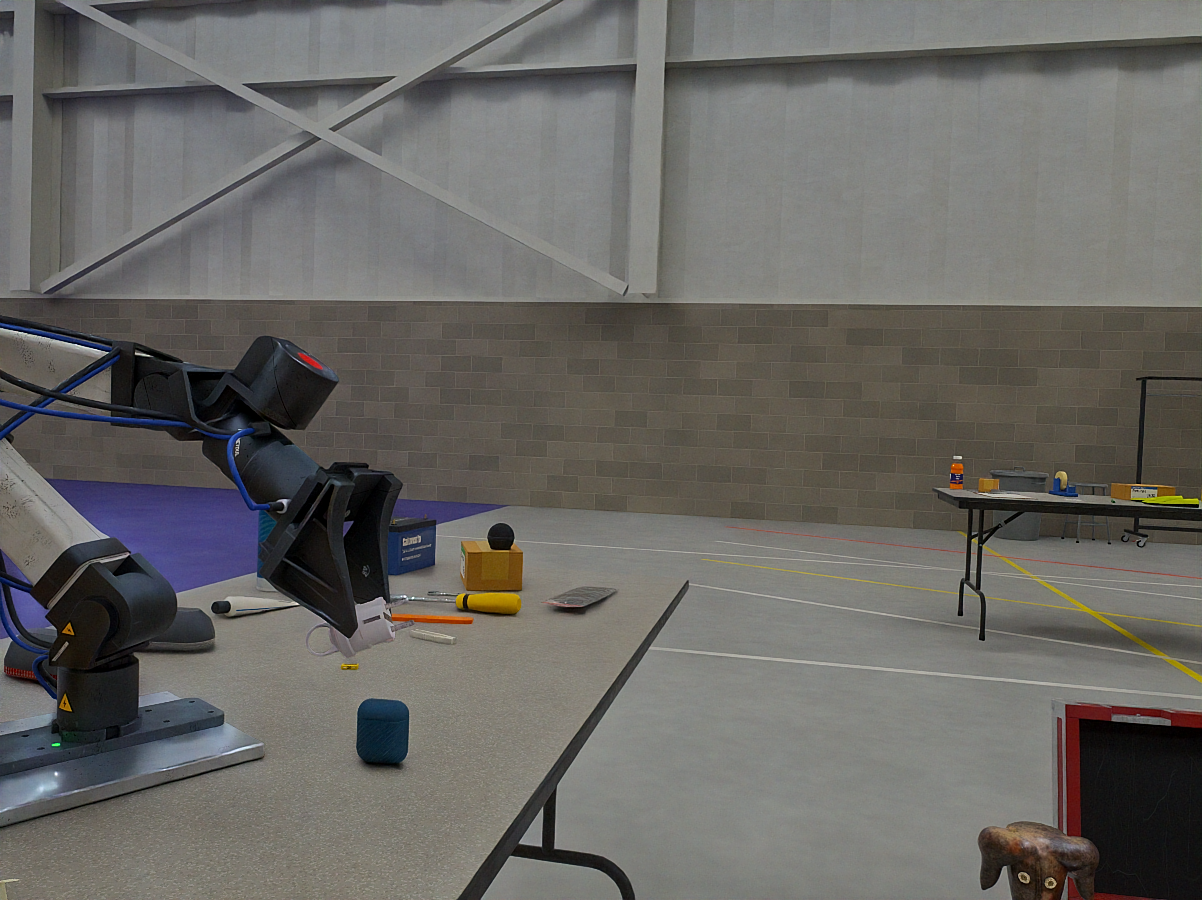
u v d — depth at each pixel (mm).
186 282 12082
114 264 12349
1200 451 9412
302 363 728
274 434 747
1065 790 1635
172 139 12115
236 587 1548
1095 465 9630
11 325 740
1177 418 9452
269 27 11723
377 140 11453
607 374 10750
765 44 10378
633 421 10695
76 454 12368
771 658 4105
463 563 1662
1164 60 9541
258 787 729
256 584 1581
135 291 12235
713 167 10579
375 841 644
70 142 12445
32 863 595
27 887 566
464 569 1638
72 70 12410
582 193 10902
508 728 890
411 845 640
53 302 12397
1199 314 9388
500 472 11063
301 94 11695
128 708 775
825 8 10242
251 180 11833
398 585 1621
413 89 11344
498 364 11040
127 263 12275
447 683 1034
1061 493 4975
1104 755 1675
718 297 10598
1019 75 9807
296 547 699
